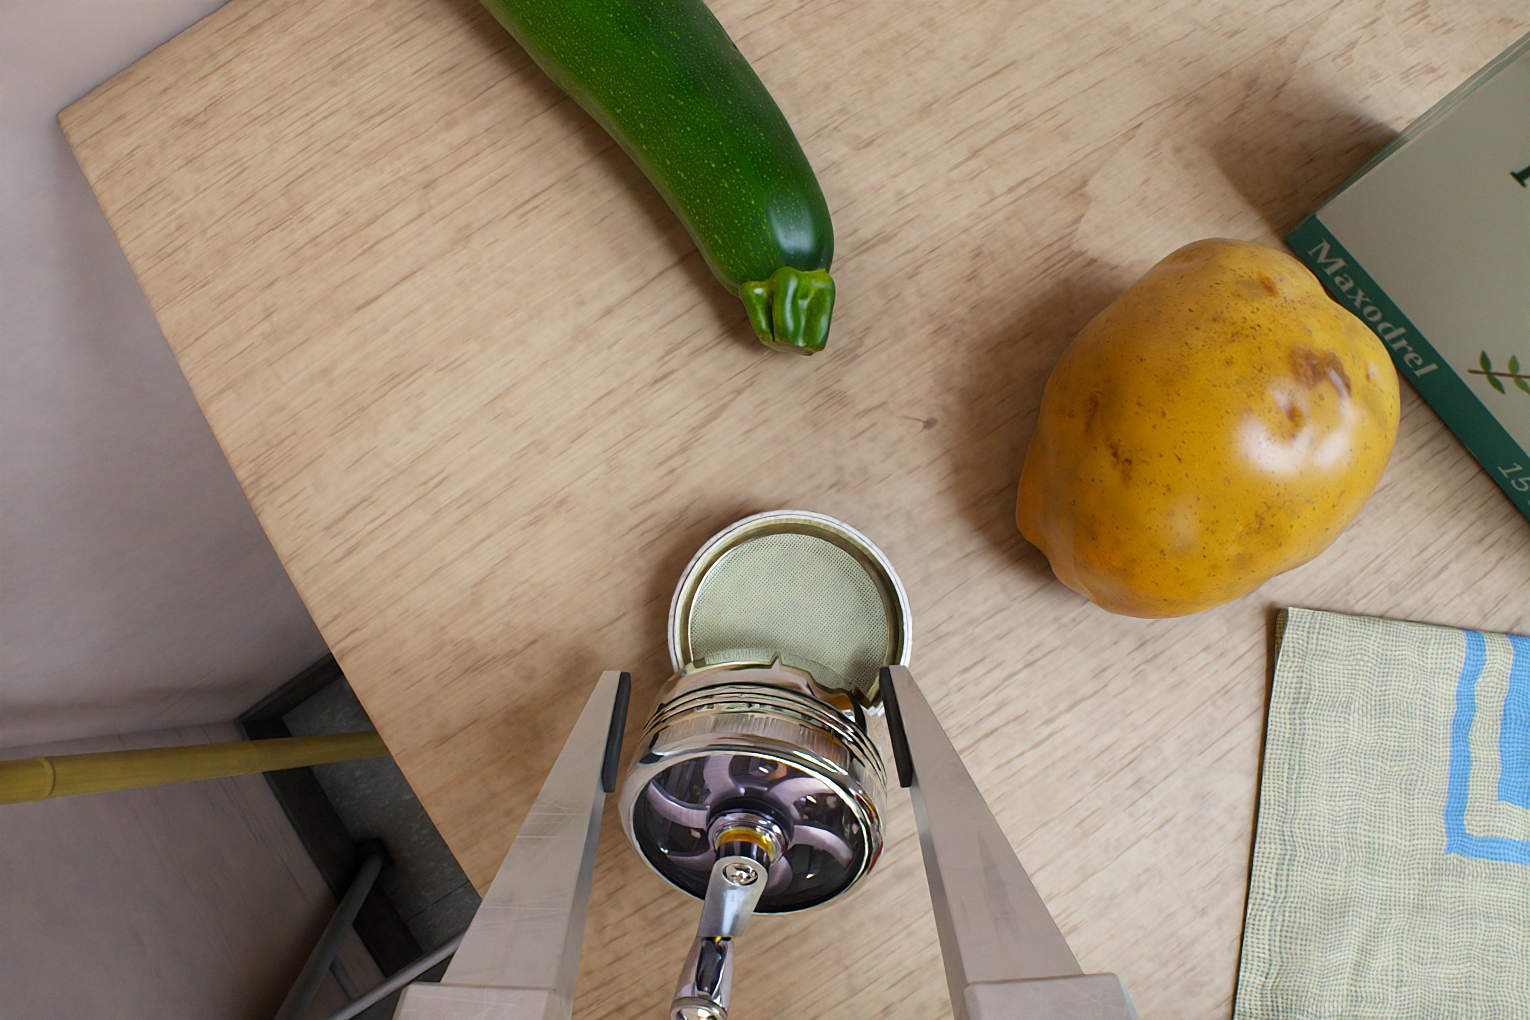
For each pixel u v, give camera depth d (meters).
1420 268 0.197
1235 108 0.236
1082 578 0.186
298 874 0.885
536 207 0.231
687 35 0.195
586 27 0.196
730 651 0.182
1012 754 0.211
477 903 1.016
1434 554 0.217
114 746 0.733
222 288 0.228
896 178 0.232
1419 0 0.241
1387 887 0.201
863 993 0.203
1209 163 0.233
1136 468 0.162
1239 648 0.214
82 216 0.278
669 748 0.163
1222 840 0.208
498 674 0.214
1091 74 0.237
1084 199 0.231
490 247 0.229
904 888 0.207
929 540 0.218
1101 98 0.236
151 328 0.349
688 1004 0.162
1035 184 0.232
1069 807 0.209
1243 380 0.153
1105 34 0.239
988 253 0.229
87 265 0.297
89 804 0.663
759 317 0.202
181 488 0.474
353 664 0.214
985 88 0.236
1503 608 0.215
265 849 0.858
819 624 0.199
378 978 0.898
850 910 0.206
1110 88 0.236
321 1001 0.784
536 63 0.219
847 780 0.160
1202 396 0.155
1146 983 0.203
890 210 0.230
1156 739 0.211
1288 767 0.207
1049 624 0.215
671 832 0.191
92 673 0.604
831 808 0.191
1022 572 0.217
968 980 0.114
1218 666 0.214
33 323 0.303
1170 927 0.205
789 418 0.222
